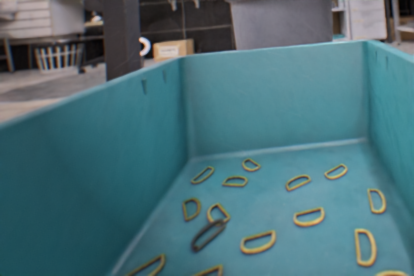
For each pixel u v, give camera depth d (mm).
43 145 162
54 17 2579
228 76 354
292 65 361
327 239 207
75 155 181
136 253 208
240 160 329
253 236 213
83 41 2711
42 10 2843
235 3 791
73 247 170
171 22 3037
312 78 360
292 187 268
